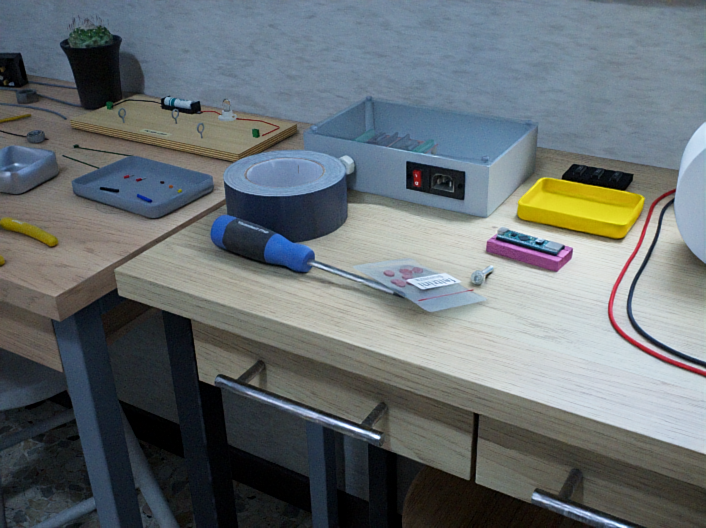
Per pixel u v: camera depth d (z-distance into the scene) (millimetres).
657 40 899
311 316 689
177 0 1216
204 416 852
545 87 986
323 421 689
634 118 947
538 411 586
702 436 546
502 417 605
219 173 1024
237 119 1161
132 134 1125
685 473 545
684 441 542
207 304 722
